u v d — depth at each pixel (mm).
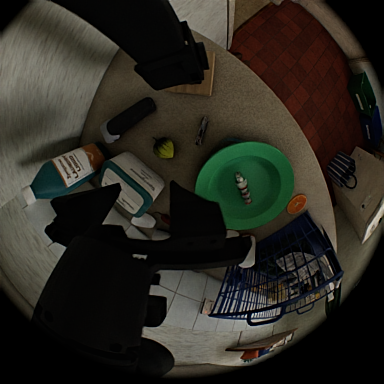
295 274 255
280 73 745
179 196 85
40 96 167
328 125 692
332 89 533
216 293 421
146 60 102
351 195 434
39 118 201
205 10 290
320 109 688
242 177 259
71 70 197
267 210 263
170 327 217
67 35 115
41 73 131
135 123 302
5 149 128
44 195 188
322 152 803
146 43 80
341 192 595
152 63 103
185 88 239
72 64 187
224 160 256
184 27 95
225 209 313
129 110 272
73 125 341
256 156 237
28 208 229
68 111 284
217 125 262
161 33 71
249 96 220
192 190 336
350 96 402
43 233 228
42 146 262
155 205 398
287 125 210
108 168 285
